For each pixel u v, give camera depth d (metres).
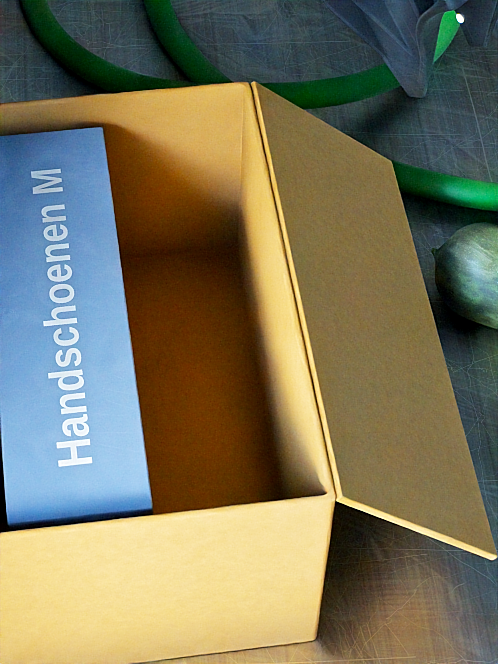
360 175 0.866
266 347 0.856
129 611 0.746
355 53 1.043
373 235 0.841
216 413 0.874
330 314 0.767
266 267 0.821
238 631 0.779
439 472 0.761
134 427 0.725
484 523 0.766
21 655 0.766
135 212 0.902
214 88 0.835
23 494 0.703
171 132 0.856
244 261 0.917
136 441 0.720
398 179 0.962
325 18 1.062
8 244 0.785
